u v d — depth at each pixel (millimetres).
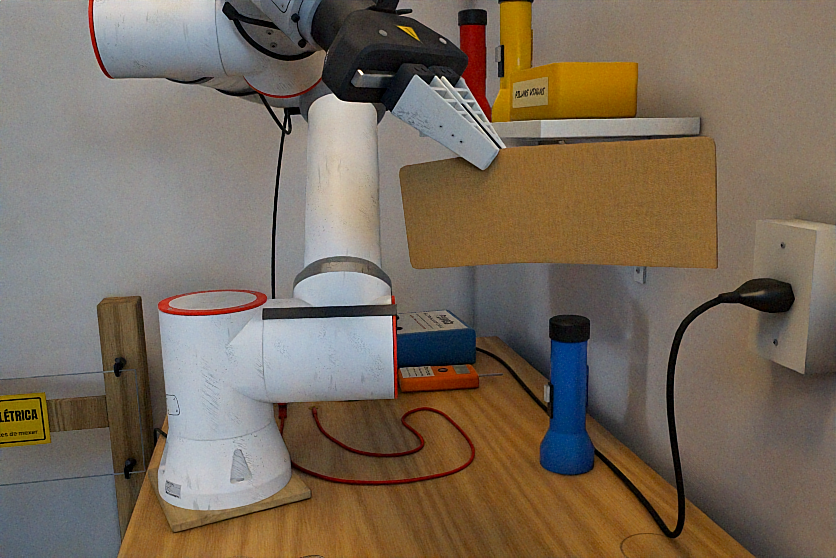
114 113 1530
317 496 856
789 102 668
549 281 1270
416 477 898
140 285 1603
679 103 844
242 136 1587
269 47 626
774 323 650
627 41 955
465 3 1624
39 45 1481
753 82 716
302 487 854
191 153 1573
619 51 977
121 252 1583
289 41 624
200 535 777
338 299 819
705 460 833
